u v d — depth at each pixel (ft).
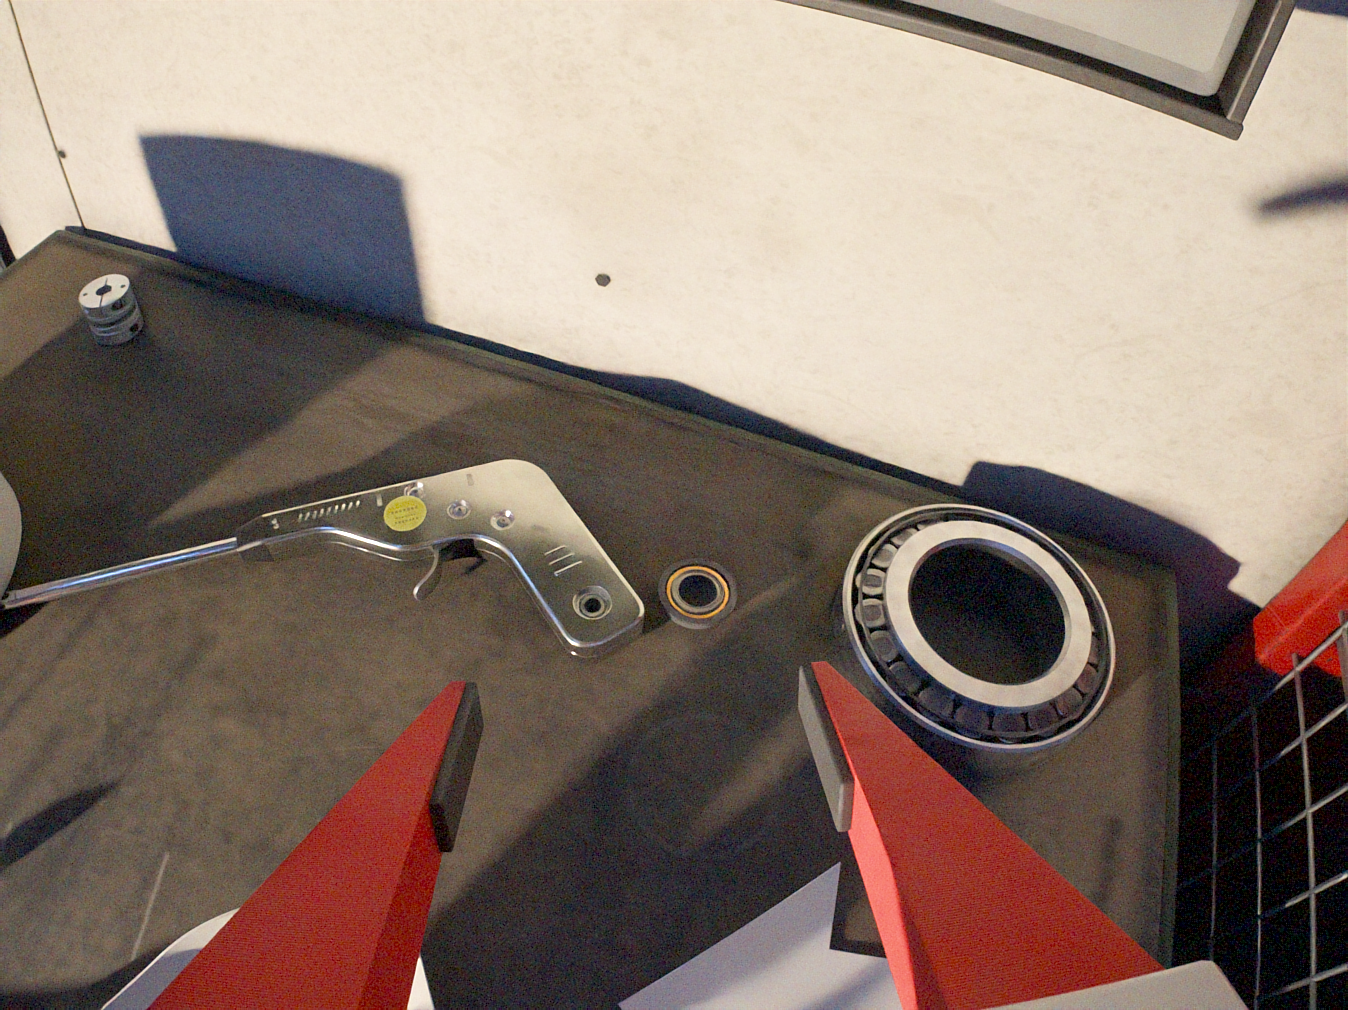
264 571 1.194
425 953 0.880
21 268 1.632
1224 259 0.994
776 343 1.366
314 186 1.448
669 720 1.107
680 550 1.291
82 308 1.423
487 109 1.227
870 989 0.888
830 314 1.291
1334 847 1.719
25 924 0.816
